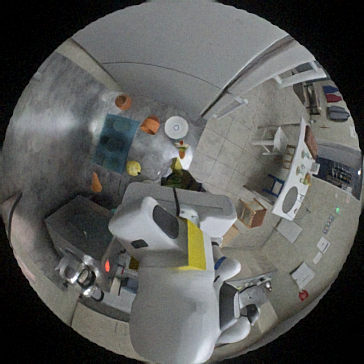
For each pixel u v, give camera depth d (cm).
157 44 13.2
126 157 54.7
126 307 65.0
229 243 194.0
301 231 123.0
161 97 53.4
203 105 47.1
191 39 10.3
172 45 13.4
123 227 8.6
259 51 6.7
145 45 13.4
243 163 148.3
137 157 55.6
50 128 17.5
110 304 57.9
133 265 10.7
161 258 8.4
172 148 55.7
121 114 47.9
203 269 7.8
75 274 17.9
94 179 52.8
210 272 8.3
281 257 140.9
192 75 26.3
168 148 55.5
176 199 17.0
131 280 79.6
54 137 21.6
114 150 52.9
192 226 10.5
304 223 122.9
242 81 19.6
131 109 47.8
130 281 77.5
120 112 47.5
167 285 6.5
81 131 37.6
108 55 15.3
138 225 8.1
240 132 135.1
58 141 24.8
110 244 35.3
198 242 9.7
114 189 59.5
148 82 37.9
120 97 41.7
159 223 8.2
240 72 17.2
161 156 56.4
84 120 36.0
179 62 20.7
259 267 140.1
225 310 5.7
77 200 44.3
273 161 150.7
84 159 49.1
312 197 120.3
